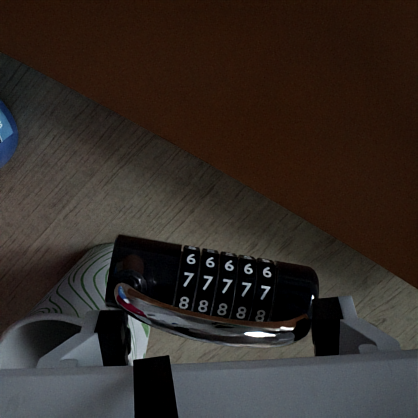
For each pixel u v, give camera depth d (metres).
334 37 0.319
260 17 0.326
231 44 0.337
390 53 0.313
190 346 0.457
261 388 0.191
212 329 0.221
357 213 0.355
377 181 0.344
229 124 0.356
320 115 0.339
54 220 0.445
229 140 0.360
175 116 0.363
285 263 0.278
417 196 0.340
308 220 0.365
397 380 0.182
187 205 0.414
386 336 0.212
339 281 0.405
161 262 0.274
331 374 0.190
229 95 0.349
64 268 0.459
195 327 0.222
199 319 0.223
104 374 0.210
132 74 0.360
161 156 0.405
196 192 0.408
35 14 0.360
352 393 0.181
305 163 0.352
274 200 0.366
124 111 0.370
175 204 0.416
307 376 0.192
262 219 0.403
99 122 0.407
